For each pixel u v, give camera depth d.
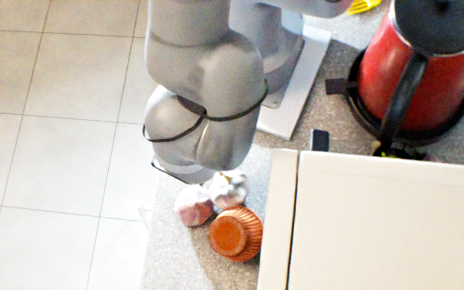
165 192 1.057
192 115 0.762
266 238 0.734
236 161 0.770
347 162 0.747
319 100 1.069
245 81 0.683
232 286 0.991
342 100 1.063
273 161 0.763
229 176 0.981
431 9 0.846
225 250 0.946
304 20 1.122
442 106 0.938
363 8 1.113
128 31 2.243
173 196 1.053
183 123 0.763
